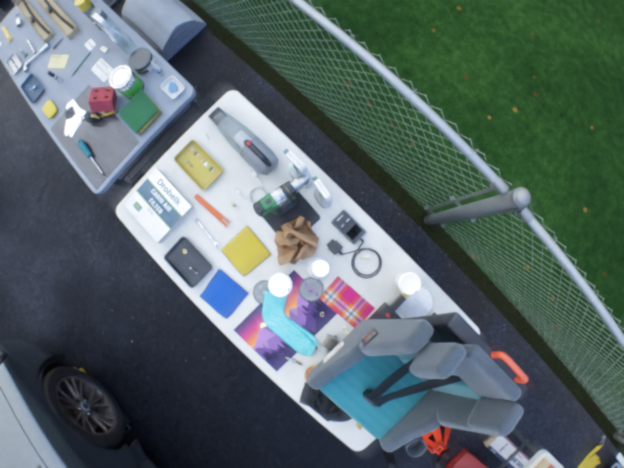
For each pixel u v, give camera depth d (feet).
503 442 6.520
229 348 6.874
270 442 6.779
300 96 7.109
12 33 4.721
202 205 4.544
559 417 6.768
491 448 6.516
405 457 6.754
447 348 2.444
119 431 5.952
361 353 3.454
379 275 4.519
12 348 5.325
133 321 6.897
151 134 4.614
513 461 6.494
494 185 3.684
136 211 4.424
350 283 4.515
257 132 4.605
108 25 4.169
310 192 4.567
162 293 6.924
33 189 7.031
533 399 6.797
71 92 4.649
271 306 4.460
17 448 4.092
